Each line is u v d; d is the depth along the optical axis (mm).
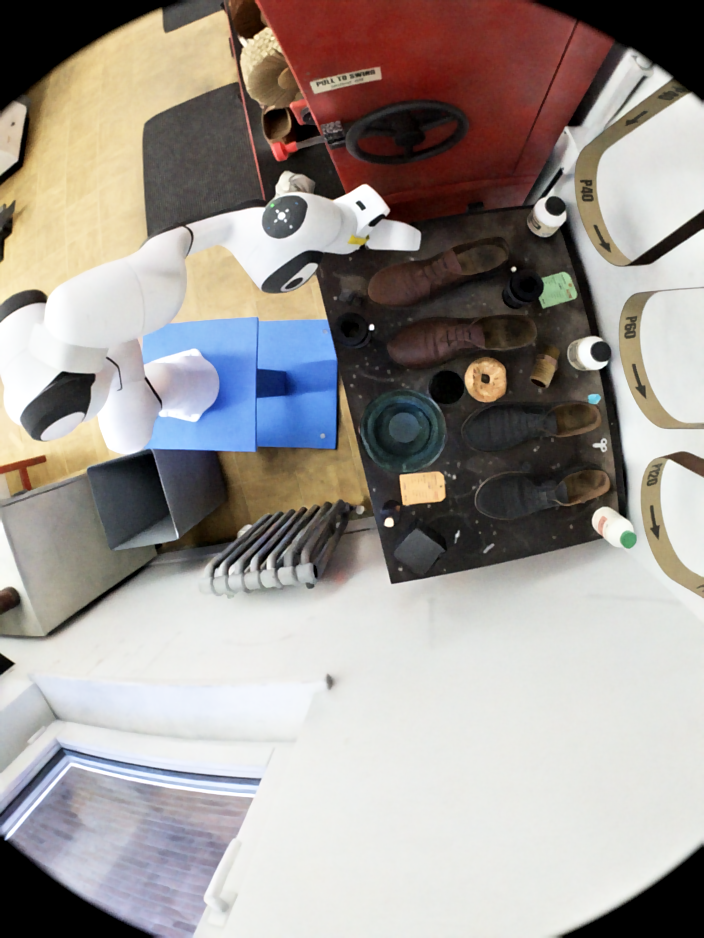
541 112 520
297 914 292
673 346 576
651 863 234
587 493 861
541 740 499
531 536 938
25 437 2029
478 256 815
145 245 508
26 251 1831
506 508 889
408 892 309
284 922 280
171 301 505
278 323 1745
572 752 455
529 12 263
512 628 811
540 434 821
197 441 1159
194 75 1539
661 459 555
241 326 1088
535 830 352
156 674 903
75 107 1621
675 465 659
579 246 814
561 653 681
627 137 445
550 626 774
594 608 780
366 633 942
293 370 1773
